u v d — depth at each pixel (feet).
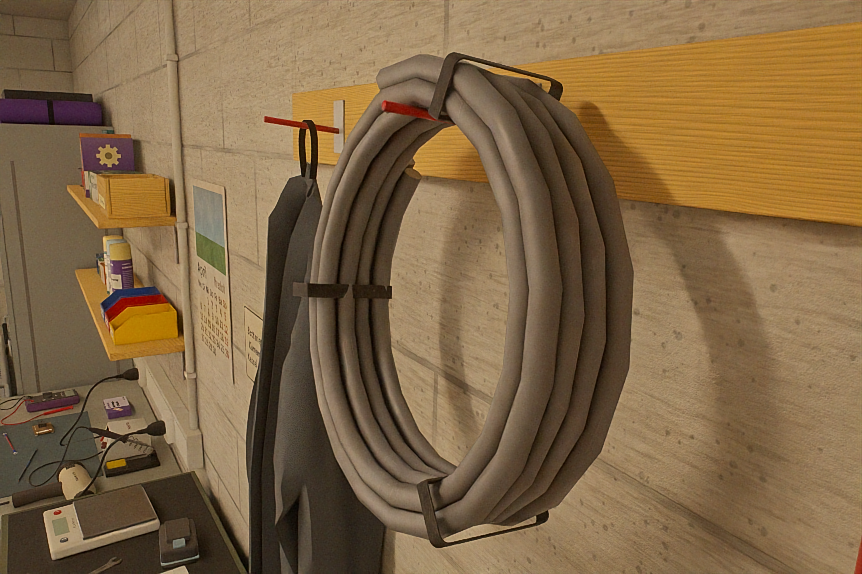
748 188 1.119
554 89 1.394
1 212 8.369
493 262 1.878
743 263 1.218
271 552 2.734
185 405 6.336
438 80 1.273
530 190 1.068
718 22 1.214
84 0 10.586
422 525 1.345
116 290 6.614
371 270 1.990
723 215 1.243
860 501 1.081
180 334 6.028
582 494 1.654
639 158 1.310
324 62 2.751
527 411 1.075
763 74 1.077
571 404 1.144
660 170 1.269
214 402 5.216
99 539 4.615
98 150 6.902
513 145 1.105
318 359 1.869
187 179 5.266
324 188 2.882
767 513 1.226
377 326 1.936
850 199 0.982
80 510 4.892
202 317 5.231
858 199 0.973
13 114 8.483
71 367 9.167
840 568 1.120
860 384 1.063
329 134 2.601
